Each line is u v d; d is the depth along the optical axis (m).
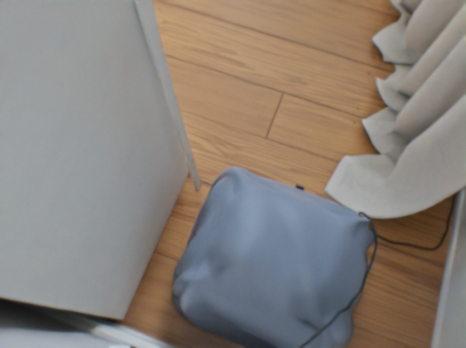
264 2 1.310
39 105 0.383
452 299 0.941
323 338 0.762
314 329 0.757
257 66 1.220
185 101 1.170
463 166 0.790
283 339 0.769
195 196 1.067
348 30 1.278
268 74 1.211
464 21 0.819
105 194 0.603
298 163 1.109
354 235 0.832
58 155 0.444
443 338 0.921
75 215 0.532
